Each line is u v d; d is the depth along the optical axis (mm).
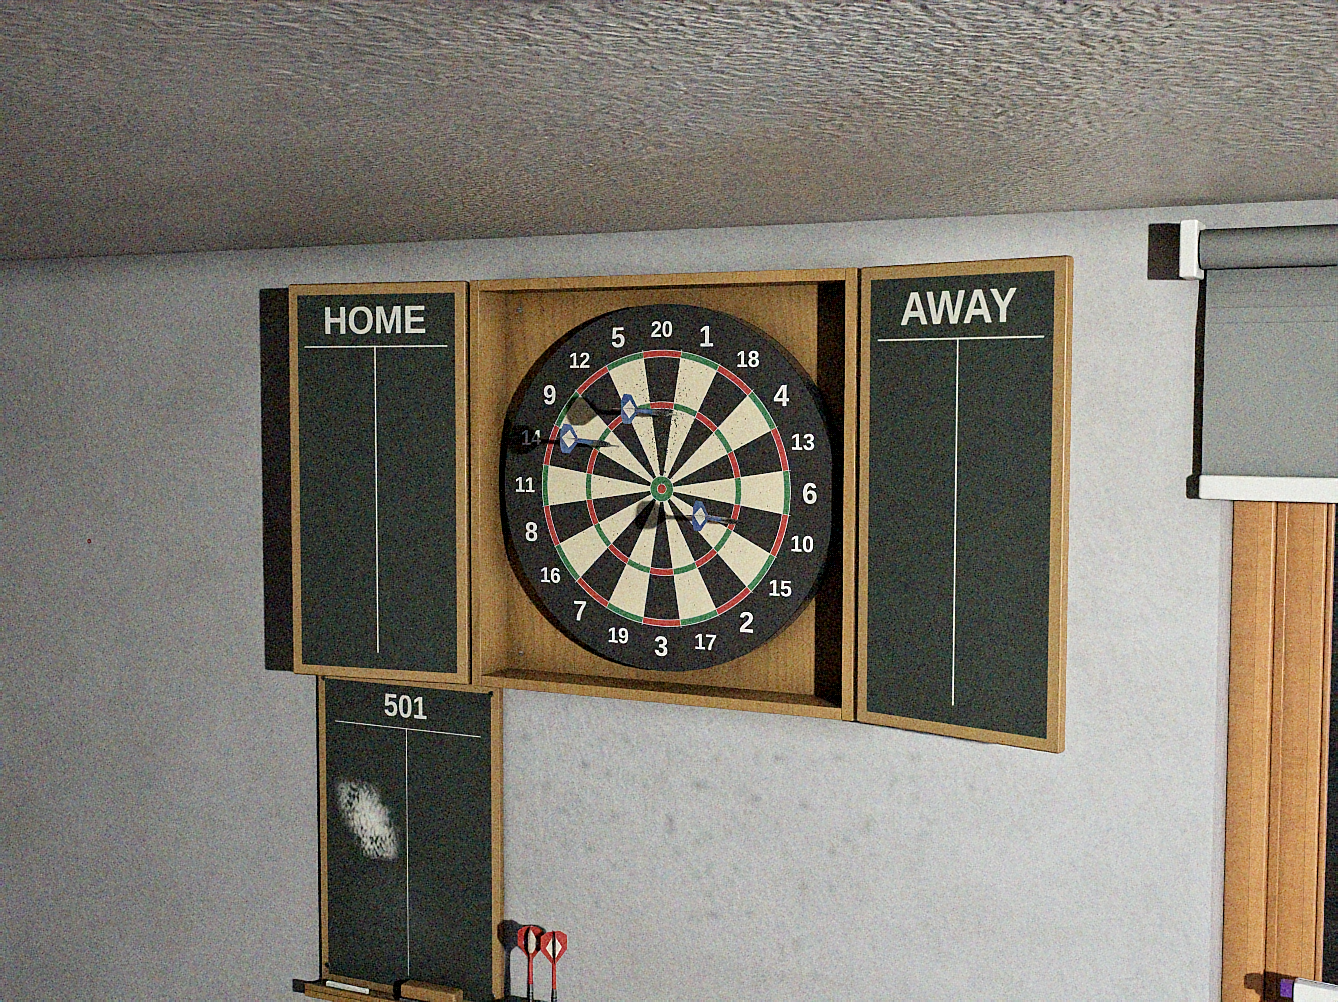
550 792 2175
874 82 1073
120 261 2451
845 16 884
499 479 2146
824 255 1963
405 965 2281
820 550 1934
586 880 2159
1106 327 1823
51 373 2526
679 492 2010
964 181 1574
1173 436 1798
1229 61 1003
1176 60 1000
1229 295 1749
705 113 1193
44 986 2610
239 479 2376
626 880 2132
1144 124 1238
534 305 2129
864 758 1978
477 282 2087
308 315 2166
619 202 1754
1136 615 1826
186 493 2421
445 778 2233
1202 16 883
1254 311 1738
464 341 2099
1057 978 1890
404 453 2134
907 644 1842
